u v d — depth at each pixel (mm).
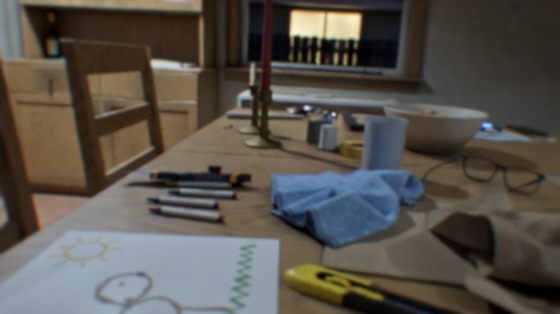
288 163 699
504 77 2621
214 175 545
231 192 510
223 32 2639
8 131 637
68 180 2450
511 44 2568
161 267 334
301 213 443
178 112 2317
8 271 315
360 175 538
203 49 2394
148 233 398
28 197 673
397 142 618
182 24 2616
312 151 804
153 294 296
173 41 2646
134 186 534
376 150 624
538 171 745
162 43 2652
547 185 652
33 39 2473
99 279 311
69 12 2631
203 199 501
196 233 405
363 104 2285
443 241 411
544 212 523
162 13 2549
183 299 292
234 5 2577
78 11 2627
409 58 2605
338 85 2674
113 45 966
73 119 2358
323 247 390
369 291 304
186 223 427
